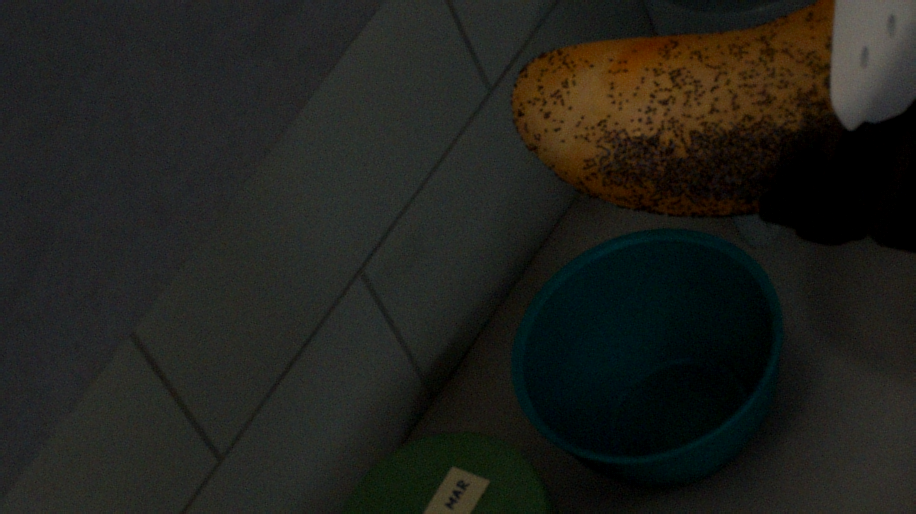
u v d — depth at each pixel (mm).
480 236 1189
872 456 1115
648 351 1168
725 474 1131
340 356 1133
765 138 766
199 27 510
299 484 1138
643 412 1159
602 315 1158
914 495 1098
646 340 1166
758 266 1110
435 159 1143
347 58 1073
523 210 1210
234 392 1082
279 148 1056
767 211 770
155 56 503
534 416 1103
